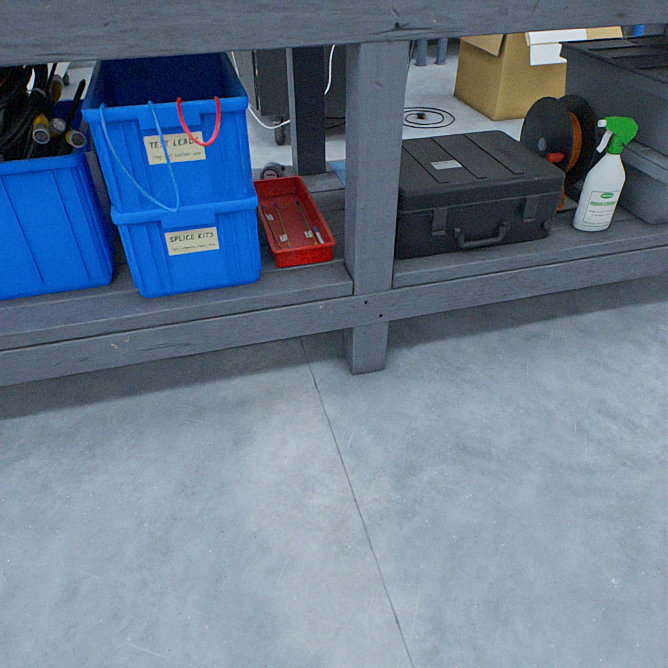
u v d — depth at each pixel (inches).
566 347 58.06
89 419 50.50
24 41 31.14
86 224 43.09
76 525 42.02
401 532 41.40
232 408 51.48
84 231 43.61
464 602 37.28
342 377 54.69
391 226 45.16
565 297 65.19
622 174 50.95
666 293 65.69
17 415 50.94
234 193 41.71
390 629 35.94
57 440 48.58
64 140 42.19
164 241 42.71
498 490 44.25
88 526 41.94
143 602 37.41
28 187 40.51
